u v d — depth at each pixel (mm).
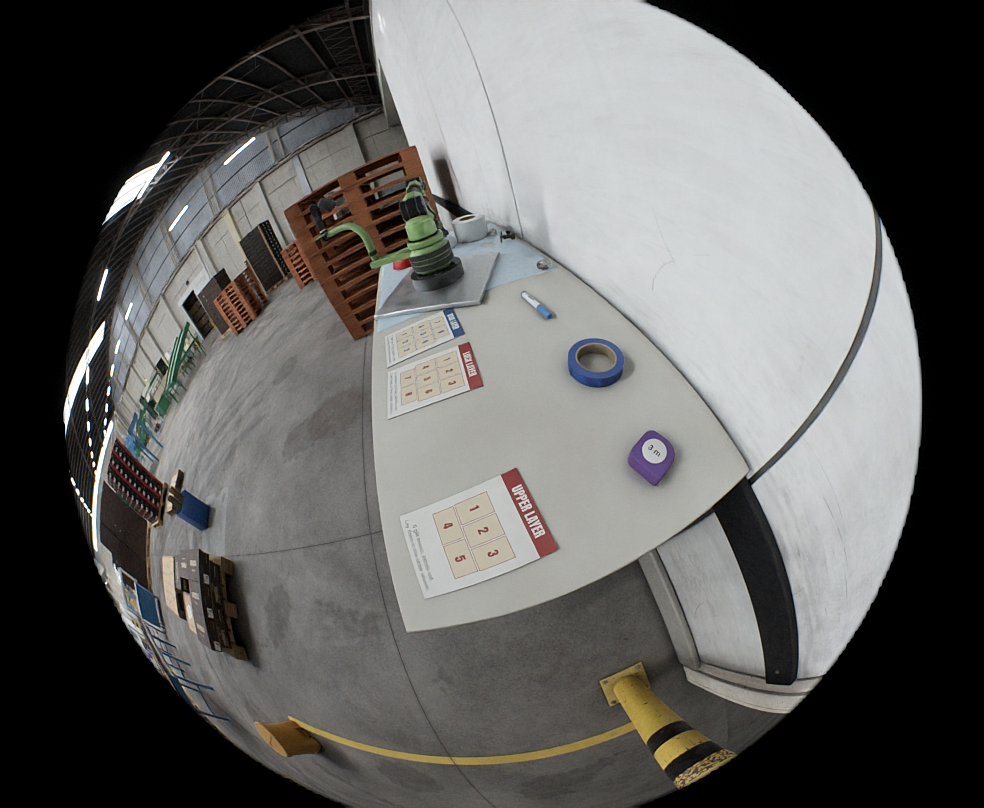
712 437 380
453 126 999
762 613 203
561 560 338
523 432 480
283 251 4059
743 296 259
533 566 342
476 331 678
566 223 682
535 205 794
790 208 86
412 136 2550
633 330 575
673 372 482
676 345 485
